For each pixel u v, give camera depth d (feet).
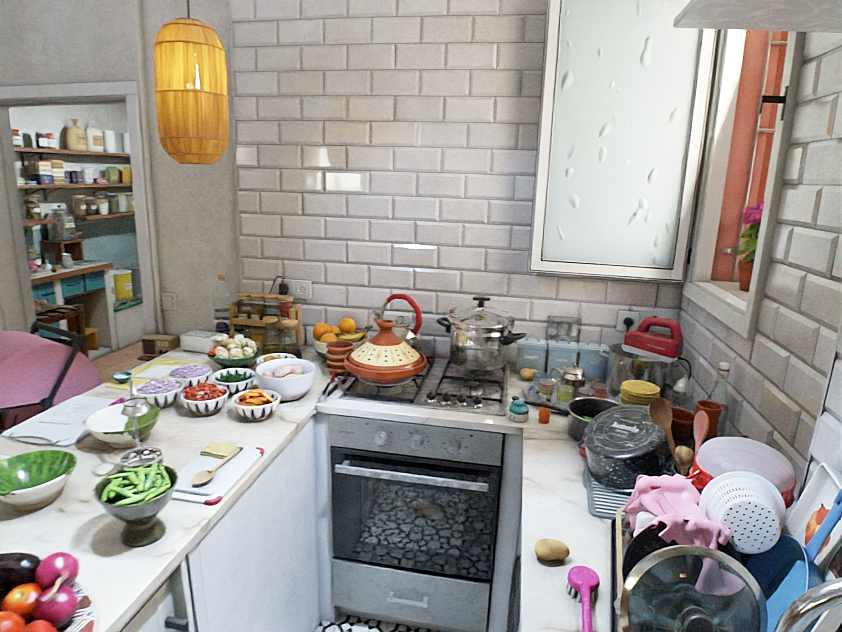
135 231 19.674
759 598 2.555
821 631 2.359
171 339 8.291
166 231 8.268
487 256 7.355
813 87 3.981
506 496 5.976
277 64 7.236
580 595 3.266
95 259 17.835
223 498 4.228
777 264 4.457
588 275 6.866
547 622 3.114
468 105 6.922
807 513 2.927
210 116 5.482
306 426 5.937
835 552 2.563
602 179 6.602
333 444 6.144
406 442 5.966
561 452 5.152
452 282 7.524
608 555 3.709
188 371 6.231
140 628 3.473
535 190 6.758
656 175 6.455
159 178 8.077
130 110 7.730
